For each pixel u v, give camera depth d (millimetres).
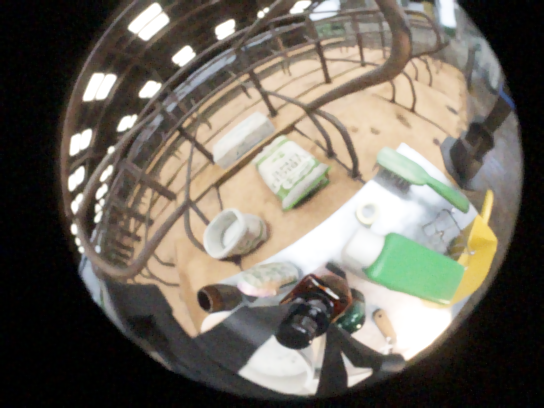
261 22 437
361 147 1031
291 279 187
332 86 1874
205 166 1908
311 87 2011
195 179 1830
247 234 701
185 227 646
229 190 1325
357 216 251
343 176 952
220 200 1316
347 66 2191
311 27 1188
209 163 1902
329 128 1295
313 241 272
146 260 253
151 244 333
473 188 112
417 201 214
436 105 870
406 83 1279
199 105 1225
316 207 902
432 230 159
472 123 89
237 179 1372
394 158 243
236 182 1352
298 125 1447
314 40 1319
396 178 248
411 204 219
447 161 199
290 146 978
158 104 938
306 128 1392
